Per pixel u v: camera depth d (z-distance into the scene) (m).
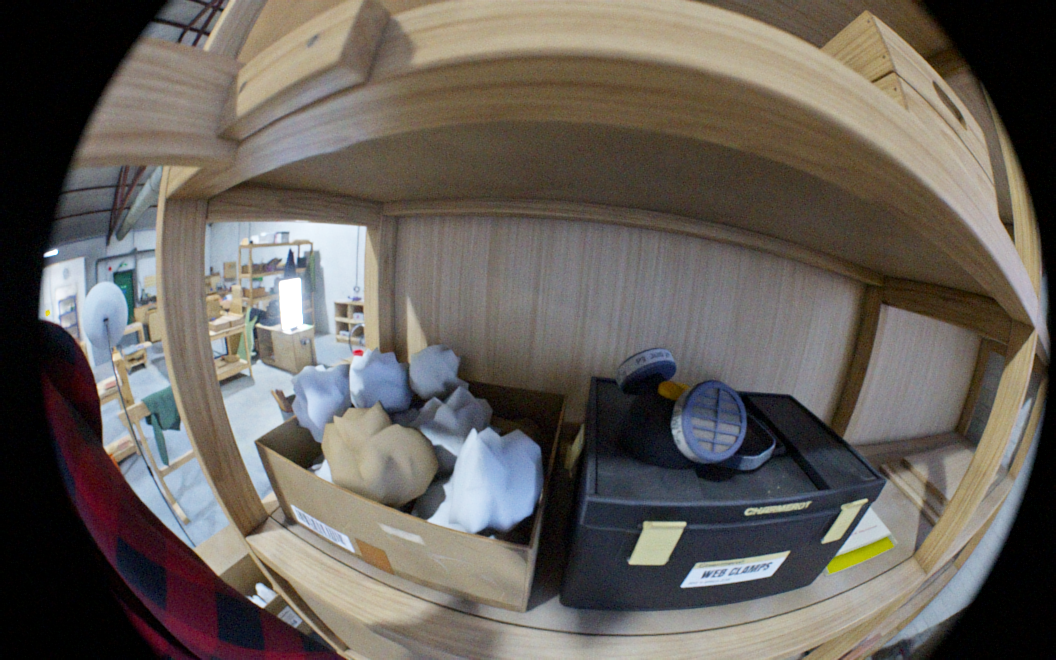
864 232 0.238
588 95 0.110
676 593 0.257
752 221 0.407
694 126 0.120
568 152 0.265
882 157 0.066
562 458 0.631
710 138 0.129
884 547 0.232
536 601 0.299
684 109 0.106
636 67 0.082
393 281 0.681
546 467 0.527
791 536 0.221
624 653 0.219
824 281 0.536
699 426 0.244
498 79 0.100
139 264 3.531
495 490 0.277
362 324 4.963
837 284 0.530
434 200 0.564
